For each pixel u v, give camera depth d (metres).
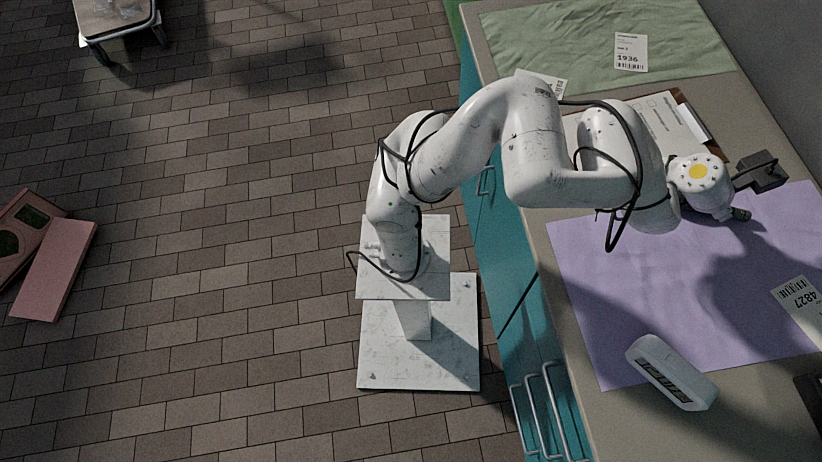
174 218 2.045
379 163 0.789
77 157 2.232
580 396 0.775
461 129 0.576
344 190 2.059
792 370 0.774
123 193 2.122
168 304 1.865
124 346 1.798
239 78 2.404
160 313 1.850
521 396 1.331
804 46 0.908
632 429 0.748
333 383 1.689
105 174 2.177
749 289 0.838
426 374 1.671
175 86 2.406
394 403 1.646
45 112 2.378
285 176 2.111
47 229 2.010
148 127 2.291
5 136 2.320
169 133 2.266
